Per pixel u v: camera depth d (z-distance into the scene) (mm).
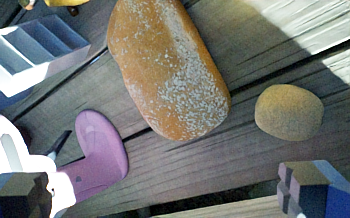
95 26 336
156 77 270
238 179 334
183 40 258
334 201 93
